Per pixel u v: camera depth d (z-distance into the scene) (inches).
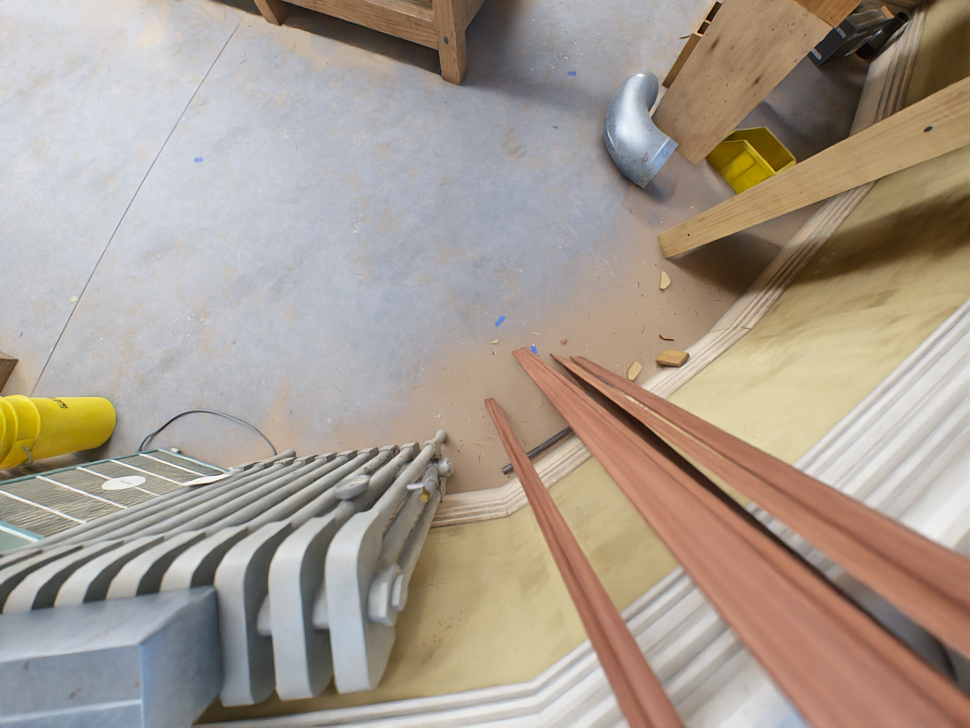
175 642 7.08
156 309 32.83
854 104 39.86
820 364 16.92
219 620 8.35
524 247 34.78
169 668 6.82
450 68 36.61
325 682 8.86
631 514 16.08
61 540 12.44
